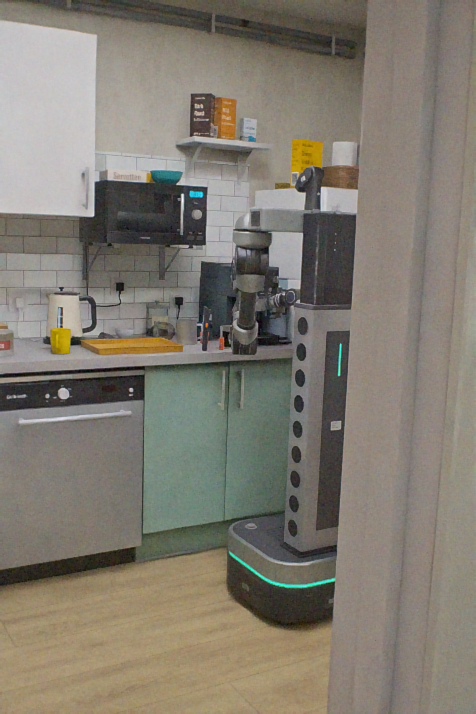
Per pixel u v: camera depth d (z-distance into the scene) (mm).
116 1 3404
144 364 3090
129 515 3189
